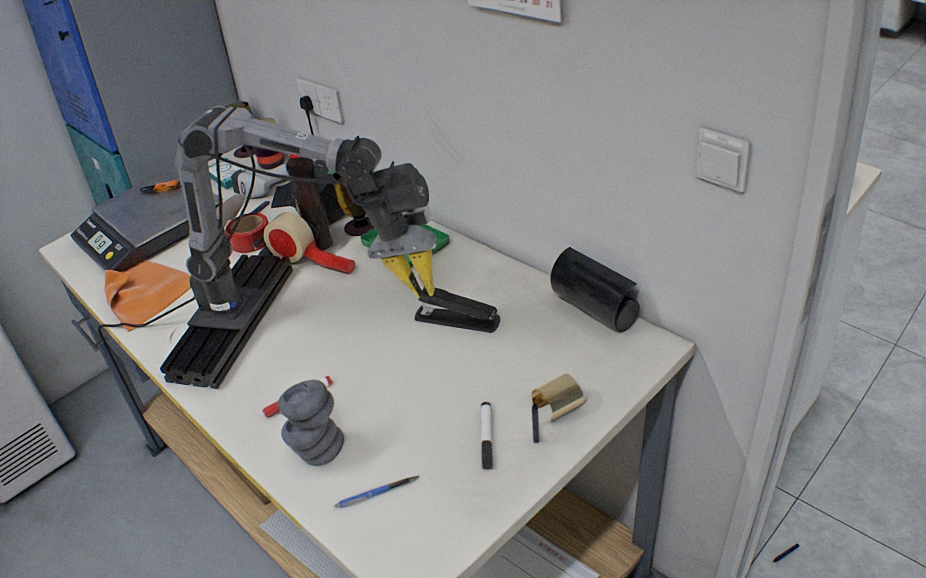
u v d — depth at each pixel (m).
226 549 2.020
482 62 1.400
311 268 1.669
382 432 1.262
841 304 2.006
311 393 1.157
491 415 1.270
